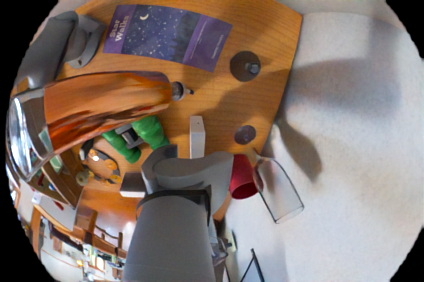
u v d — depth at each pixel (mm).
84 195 1348
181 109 260
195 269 53
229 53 211
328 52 158
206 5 145
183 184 122
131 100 104
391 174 69
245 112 296
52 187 162
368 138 114
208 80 237
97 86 69
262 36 197
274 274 263
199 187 127
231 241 593
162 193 102
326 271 119
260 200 409
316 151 218
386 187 74
